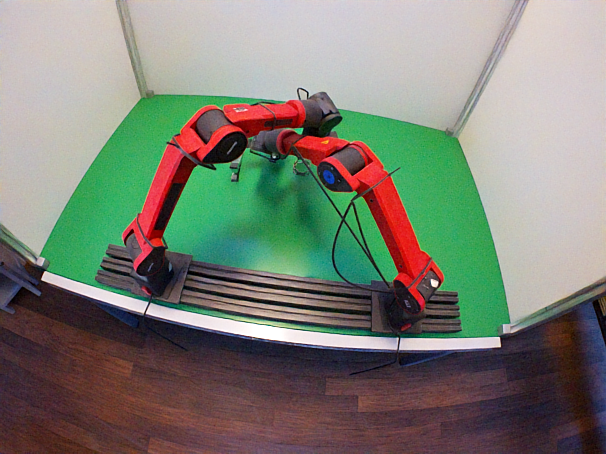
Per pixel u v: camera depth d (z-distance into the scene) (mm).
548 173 563
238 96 1113
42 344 1099
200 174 860
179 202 795
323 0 749
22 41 439
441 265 737
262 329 619
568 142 488
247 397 1126
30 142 561
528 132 643
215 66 997
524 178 664
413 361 1106
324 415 1099
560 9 447
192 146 419
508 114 737
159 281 574
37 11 446
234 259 709
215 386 1140
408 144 1023
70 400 975
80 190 795
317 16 800
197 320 616
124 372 1112
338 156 482
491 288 702
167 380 1126
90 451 858
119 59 868
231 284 640
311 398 1143
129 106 1029
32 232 615
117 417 981
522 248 649
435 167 965
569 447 899
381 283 660
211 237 739
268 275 660
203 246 722
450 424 1057
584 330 1315
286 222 783
